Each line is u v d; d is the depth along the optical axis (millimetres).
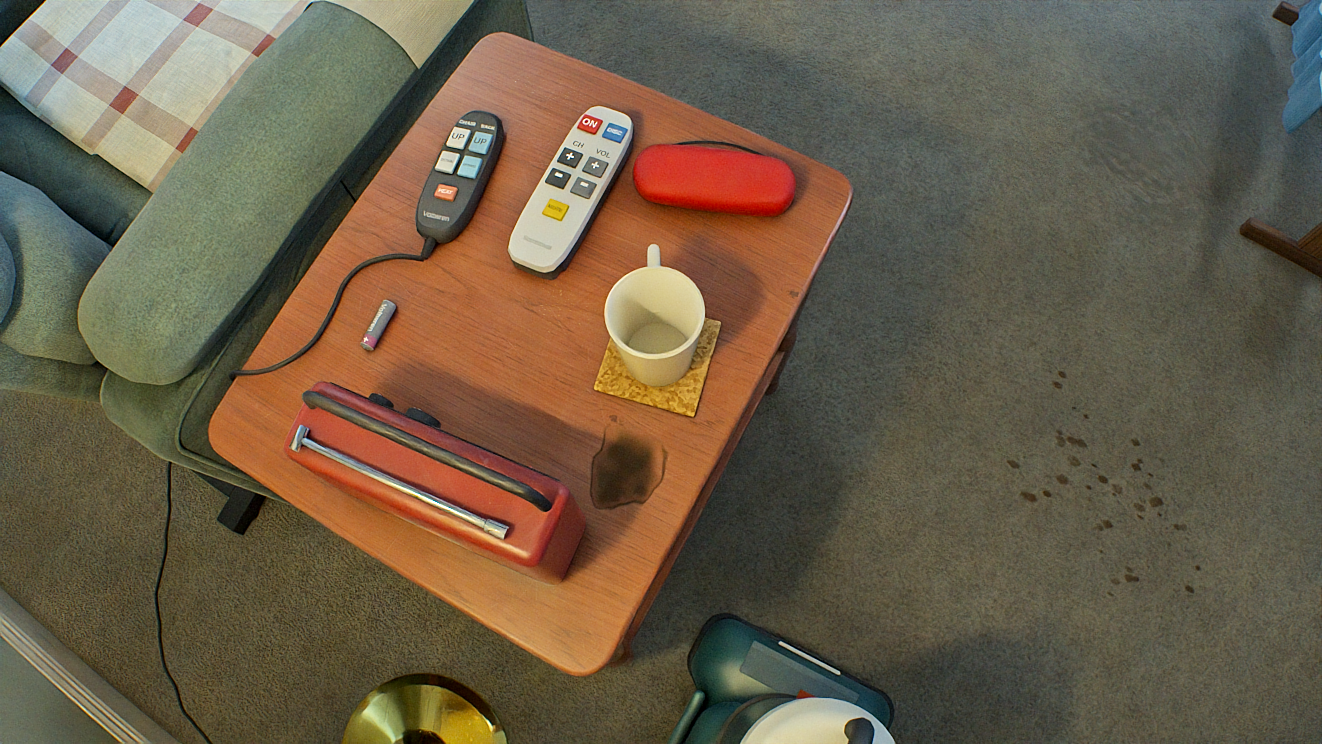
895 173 1554
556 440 785
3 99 1082
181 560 1356
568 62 920
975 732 1245
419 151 888
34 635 1256
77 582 1345
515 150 884
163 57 1051
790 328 1153
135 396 873
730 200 824
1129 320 1453
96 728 1129
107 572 1350
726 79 1629
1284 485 1348
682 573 1337
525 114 899
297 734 1265
